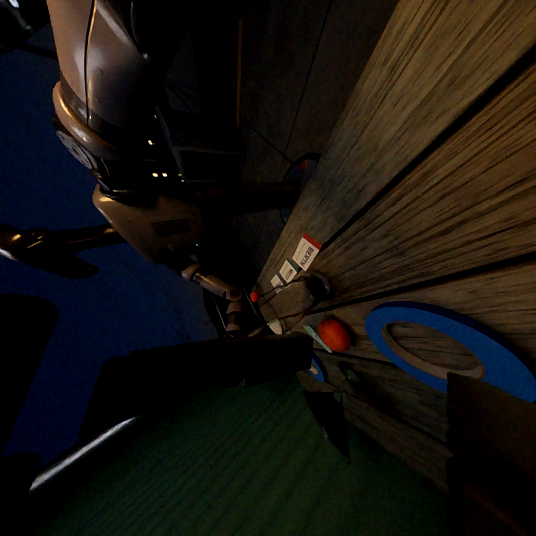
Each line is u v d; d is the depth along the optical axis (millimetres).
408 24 102
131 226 350
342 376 335
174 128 1225
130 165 284
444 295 137
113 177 280
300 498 313
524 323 105
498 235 101
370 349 236
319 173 204
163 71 144
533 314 100
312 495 311
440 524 203
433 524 204
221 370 53
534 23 72
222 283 607
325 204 214
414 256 146
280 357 63
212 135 1398
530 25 72
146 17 96
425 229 132
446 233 122
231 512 360
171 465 687
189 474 567
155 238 404
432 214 125
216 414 886
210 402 1146
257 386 945
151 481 654
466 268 120
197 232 470
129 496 650
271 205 815
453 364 149
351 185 173
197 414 1053
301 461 384
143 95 159
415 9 98
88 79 144
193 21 1603
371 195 159
